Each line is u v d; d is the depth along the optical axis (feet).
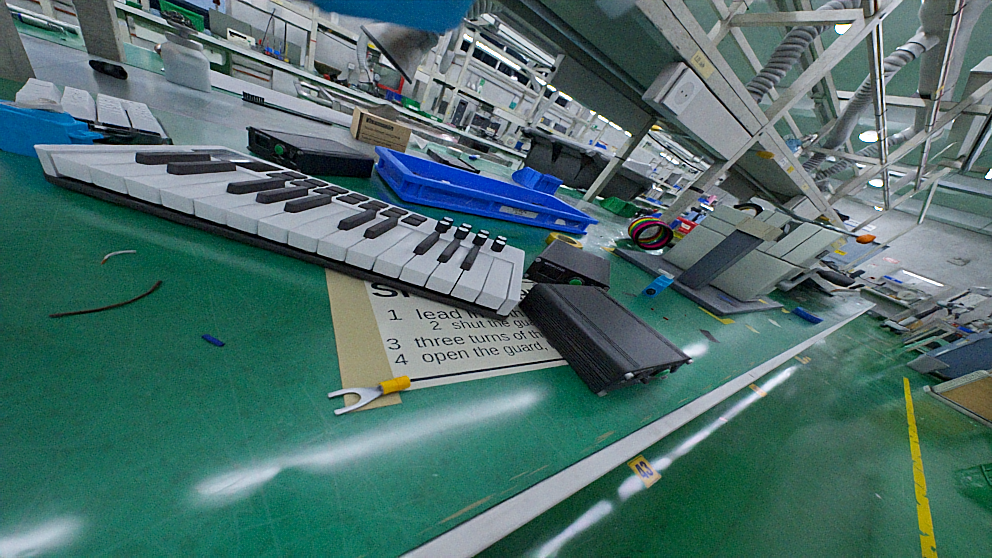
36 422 0.319
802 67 5.118
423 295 0.758
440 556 0.340
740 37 3.470
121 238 0.587
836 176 26.809
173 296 0.514
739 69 15.569
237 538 0.298
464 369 0.605
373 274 0.737
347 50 15.939
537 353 0.740
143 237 0.611
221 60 7.463
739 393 5.859
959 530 4.539
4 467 0.284
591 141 16.756
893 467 5.480
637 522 2.864
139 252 0.573
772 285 1.933
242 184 0.733
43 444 0.307
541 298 0.824
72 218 0.587
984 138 5.024
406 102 10.413
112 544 0.268
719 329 1.423
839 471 4.769
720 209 2.054
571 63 2.904
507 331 0.777
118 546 0.268
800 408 6.236
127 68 1.760
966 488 5.769
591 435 0.575
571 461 0.509
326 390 0.465
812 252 1.712
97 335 0.416
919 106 5.025
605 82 3.254
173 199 0.644
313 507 0.339
